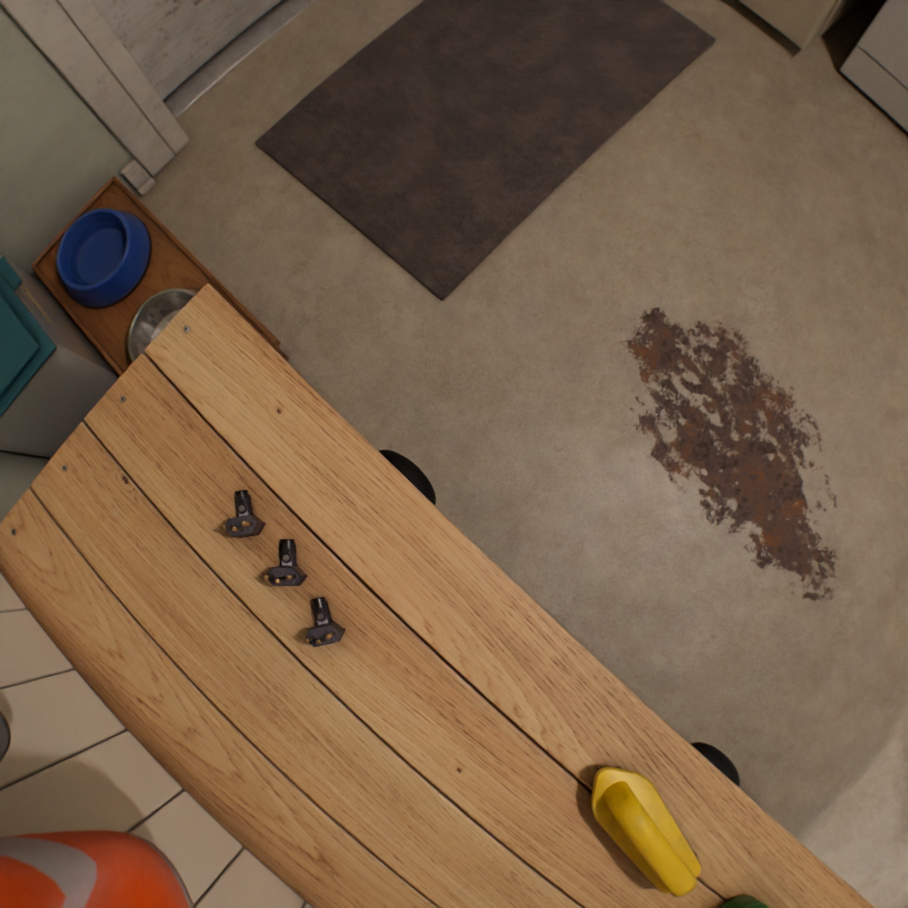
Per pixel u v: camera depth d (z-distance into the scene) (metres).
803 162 1.248
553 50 1.279
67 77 0.913
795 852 0.680
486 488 1.197
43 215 1.117
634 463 1.194
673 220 1.240
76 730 0.625
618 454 1.196
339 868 0.695
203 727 0.717
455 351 1.223
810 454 1.186
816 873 0.675
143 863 0.349
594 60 1.275
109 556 0.740
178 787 0.692
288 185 1.268
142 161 1.215
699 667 1.153
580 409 1.207
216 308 0.767
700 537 1.177
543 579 1.177
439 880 0.691
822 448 1.187
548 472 1.197
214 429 0.762
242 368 0.758
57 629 0.732
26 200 1.054
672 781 0.697
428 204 1.247
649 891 0.682
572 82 1.270
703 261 1.230
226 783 0.709
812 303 1.216
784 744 1.131
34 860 0.248
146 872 0.347
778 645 1.152
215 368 0.759
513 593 0.725
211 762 0.712
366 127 1.269
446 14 1.296
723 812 0.690
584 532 1.184
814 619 1.154
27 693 0.603
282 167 1.273
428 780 0.712
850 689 1.137
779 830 0.684
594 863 0.688
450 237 1.239
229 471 0.746
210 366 0.760
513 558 1.183
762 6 1.212
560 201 1.249
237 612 0.730
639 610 1.167
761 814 0.688
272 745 0.713
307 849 0.698
